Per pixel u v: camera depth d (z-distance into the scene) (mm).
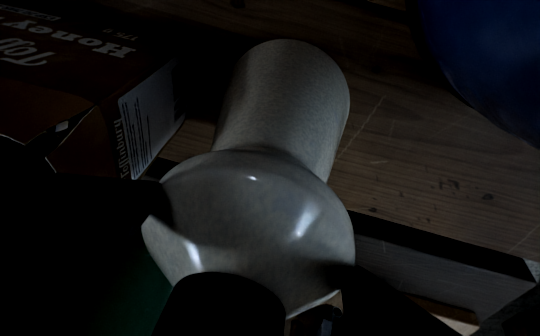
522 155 188
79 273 57
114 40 154
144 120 144
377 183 218
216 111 202
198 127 212
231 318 63
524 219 218
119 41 154
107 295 241
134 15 173
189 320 63
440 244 311
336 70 154
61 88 112
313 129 117
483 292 320
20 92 106
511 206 213
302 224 74
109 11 174
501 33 81
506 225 224
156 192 81
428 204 223
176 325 63
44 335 211
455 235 237
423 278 322
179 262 78
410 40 159
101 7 173
